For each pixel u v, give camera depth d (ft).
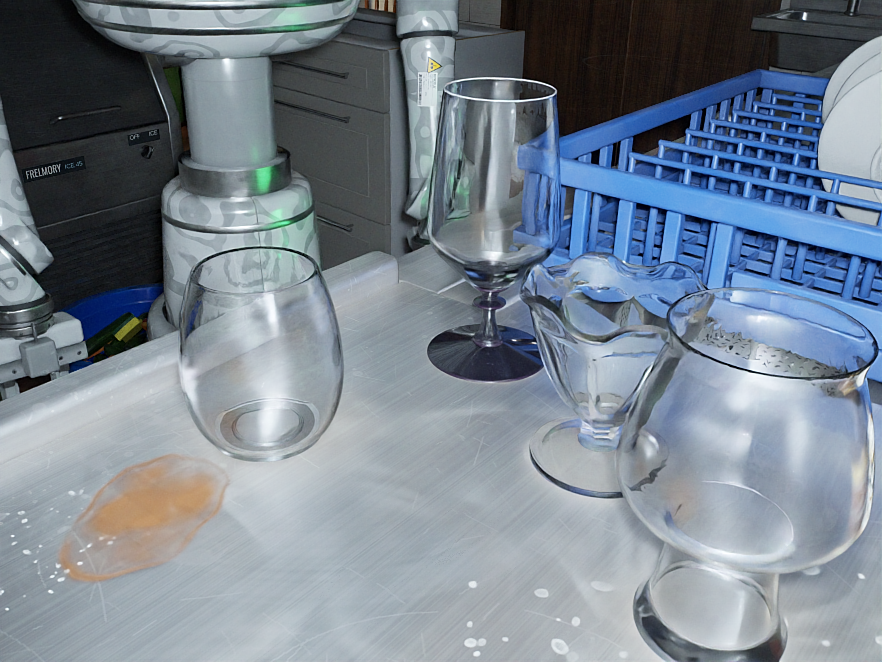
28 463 1.557
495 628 1.230
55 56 7.420
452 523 1.432
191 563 1.336
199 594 1.278
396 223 7.448
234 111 3.065
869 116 2.175
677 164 2.370
